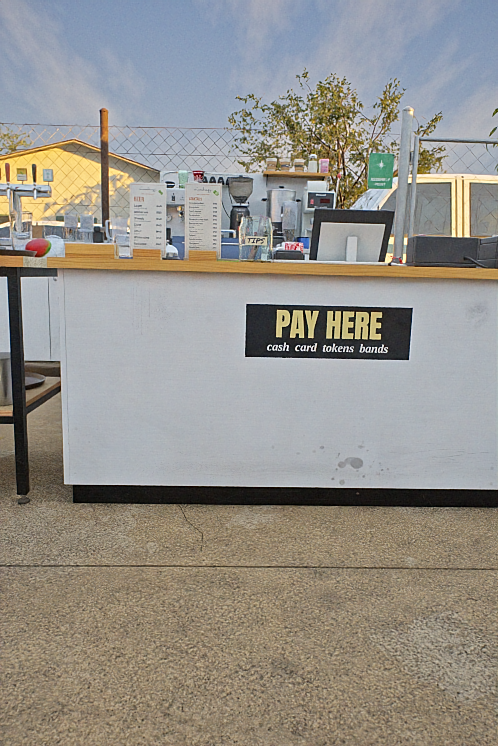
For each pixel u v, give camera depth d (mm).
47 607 1218
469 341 1701
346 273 1625
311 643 1121
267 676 1026
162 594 1279
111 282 1636
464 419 1742
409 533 1618
